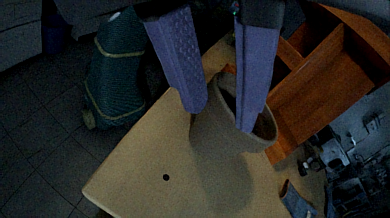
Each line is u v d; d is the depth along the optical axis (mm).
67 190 595
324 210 329
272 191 253
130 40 643
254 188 233
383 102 1362
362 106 1583
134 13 529
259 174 264
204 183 191
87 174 725
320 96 328
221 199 187
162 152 187
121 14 501
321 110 325
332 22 263
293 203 252
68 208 540
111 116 785
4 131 479
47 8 1226
